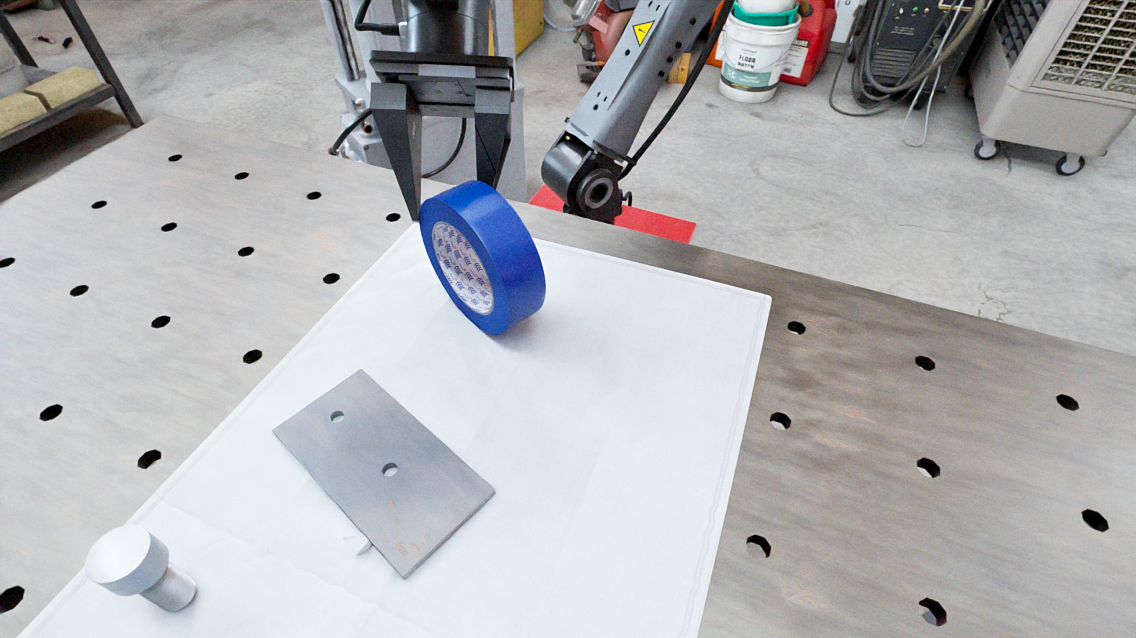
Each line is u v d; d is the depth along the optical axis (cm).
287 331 48.1
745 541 36.0
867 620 32.9
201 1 363.9
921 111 264.7
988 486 38.6
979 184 223.6
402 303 50.3
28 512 37.1
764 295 51.1
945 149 241.5
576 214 67.5
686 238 74.7
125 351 46.6
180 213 59.4
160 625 32.5
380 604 33.3
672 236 75.0
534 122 255.9
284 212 59.6
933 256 193.6
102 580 27.9
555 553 35.4
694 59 303.3
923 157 237.0
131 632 32.2
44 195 61.6
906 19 234.2
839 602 33.5
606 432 41.4
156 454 40.8
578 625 32.6
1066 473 39.3
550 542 35.9
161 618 32.7
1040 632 32.4
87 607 33.1
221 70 293.0
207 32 328.2
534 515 37.1
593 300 50.6
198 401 43.2
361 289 51.5
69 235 56.9
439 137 164.1
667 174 227.4
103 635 32.1
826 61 302.4
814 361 46.1
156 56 305.2
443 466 38.7
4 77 224.9
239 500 37.7
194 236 56.8
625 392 43.8
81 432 41.3
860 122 257.2
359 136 167.4
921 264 190.8
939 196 217.8
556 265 53.8
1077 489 38.4
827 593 33.9
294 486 38.4
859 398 43.6
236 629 32.4
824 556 35.4
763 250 195.4
